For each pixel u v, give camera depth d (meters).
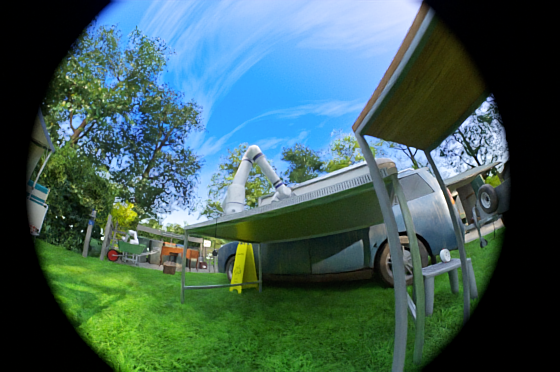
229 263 2.906
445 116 0.340
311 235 1.944
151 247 4.719
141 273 2.145
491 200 0.864
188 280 2.589
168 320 0.716
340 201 0.817
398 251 0.286
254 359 0.461
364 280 1.989
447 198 0.409
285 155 18.554
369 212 1.086
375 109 0.369
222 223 1.166
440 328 0.284
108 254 2.541
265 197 2.739
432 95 0.289
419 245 1.178
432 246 1.064
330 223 1.329
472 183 3.242
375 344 0.419
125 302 0.779
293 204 0.786
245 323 0.885
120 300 0.759
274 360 0.435
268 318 1.033
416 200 1.370
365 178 0.601
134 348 0.316
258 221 1.151
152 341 0.429
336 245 1.818
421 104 0.331
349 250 1.689
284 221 1.170
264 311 1.235
